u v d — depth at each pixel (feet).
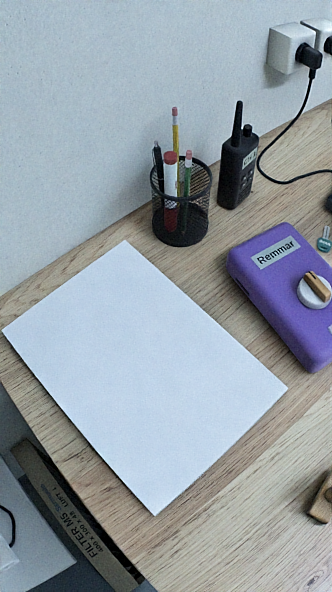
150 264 2.002
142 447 1.576
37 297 1.983
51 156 1.663
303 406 1.663
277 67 2.034
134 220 2.196
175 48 1.660
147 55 1.602
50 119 1.537
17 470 3.513
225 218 2.180
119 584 2.500
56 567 2.506
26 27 1.198
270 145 2.384
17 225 1.789
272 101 2.358
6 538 2.610
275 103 2.391
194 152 2.235
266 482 1.517
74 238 2.086
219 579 1.330
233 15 1.698
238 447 1.596
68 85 1.480
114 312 1.880
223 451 1.553
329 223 2.145
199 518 1.462
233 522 1.446
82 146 1.732
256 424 1.639
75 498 3.694
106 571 2.554
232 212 2.200
